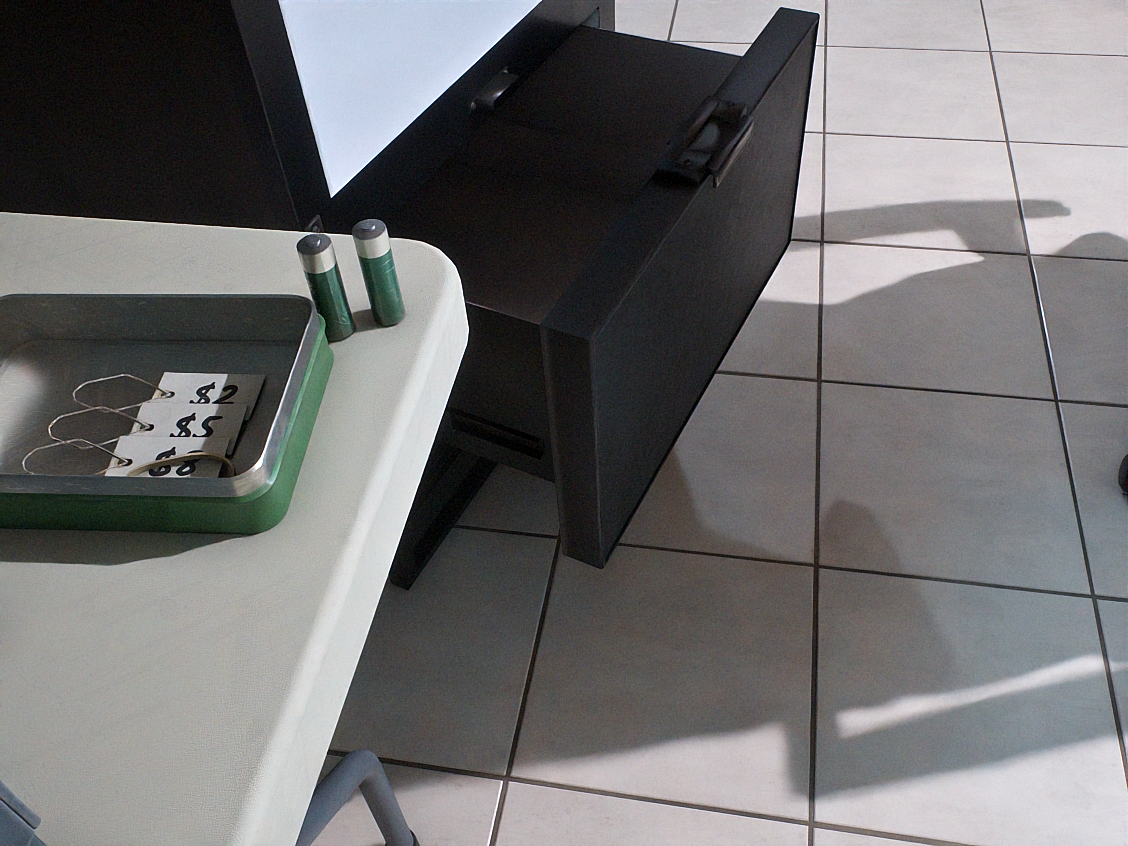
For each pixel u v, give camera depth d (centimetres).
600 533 99.6
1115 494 128.9
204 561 38.4
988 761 107.2
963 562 123.5
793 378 145.7
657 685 115.0
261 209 88.6
